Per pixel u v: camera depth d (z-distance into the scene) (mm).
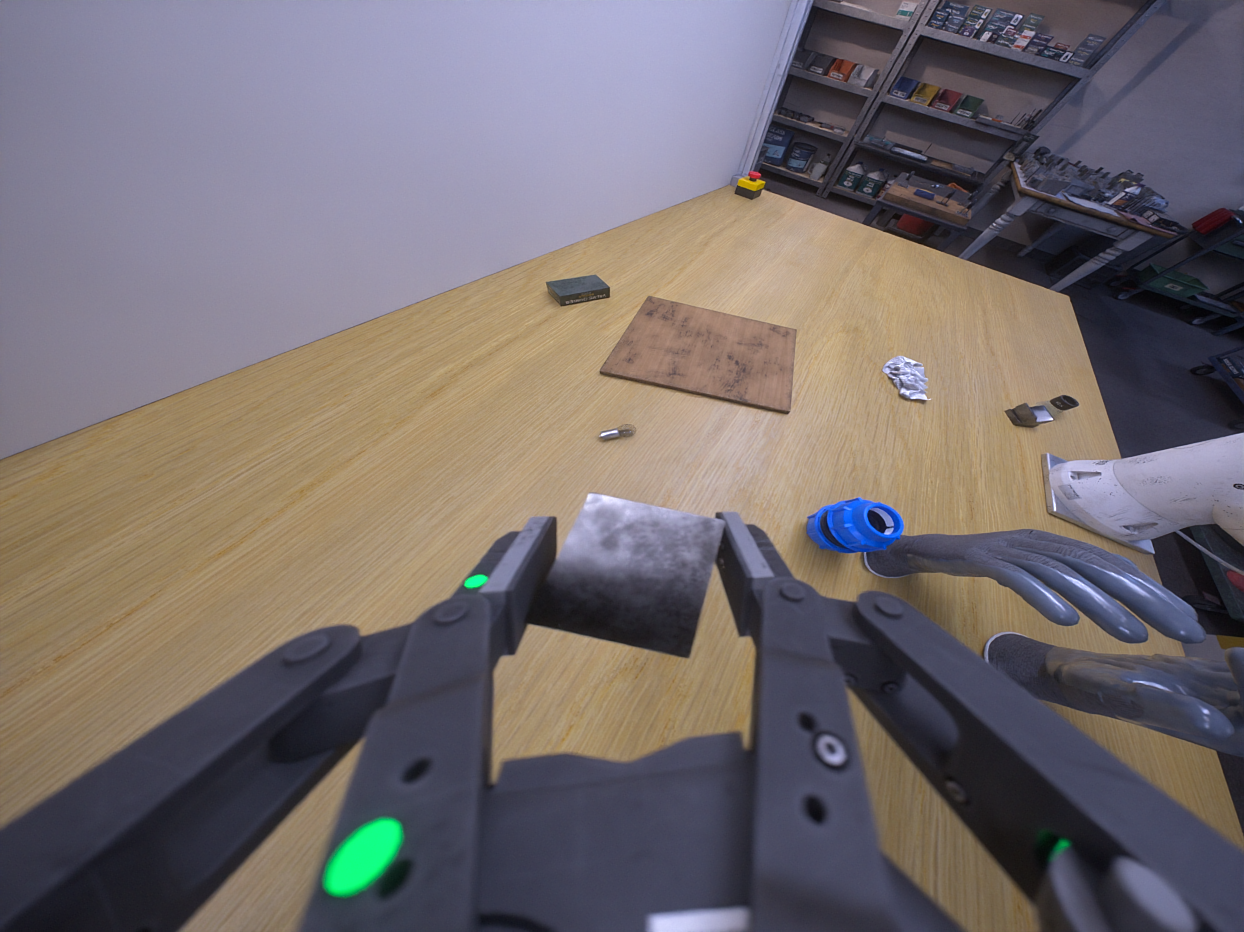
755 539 104
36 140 248
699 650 328
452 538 351
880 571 395
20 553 287
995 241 3462
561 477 413
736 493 441
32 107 240
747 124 1039
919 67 2751
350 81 350
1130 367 2315
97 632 267
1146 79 2380
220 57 285
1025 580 236
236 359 419
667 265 776
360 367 461
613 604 86
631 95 636
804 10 837
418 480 382
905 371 632
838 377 628
